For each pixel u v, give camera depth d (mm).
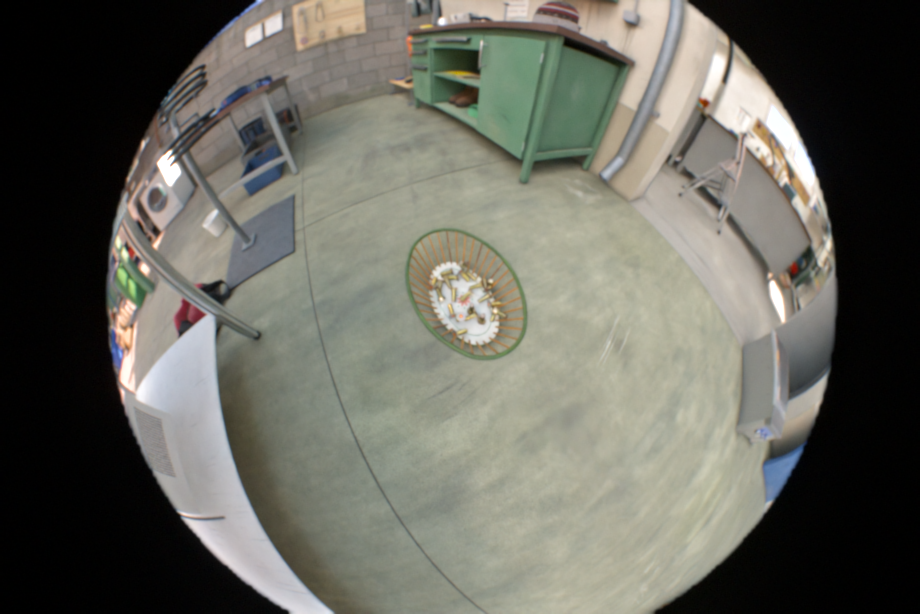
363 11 1055
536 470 540
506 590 313
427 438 576
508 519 462
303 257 856
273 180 1168
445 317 742
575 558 369
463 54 1203
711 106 1000
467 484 516
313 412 571
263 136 1351
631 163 1056
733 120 1372
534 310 797
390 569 339
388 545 390
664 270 954
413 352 699
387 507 458
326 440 535
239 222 976
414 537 416
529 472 537
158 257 203
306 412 567
